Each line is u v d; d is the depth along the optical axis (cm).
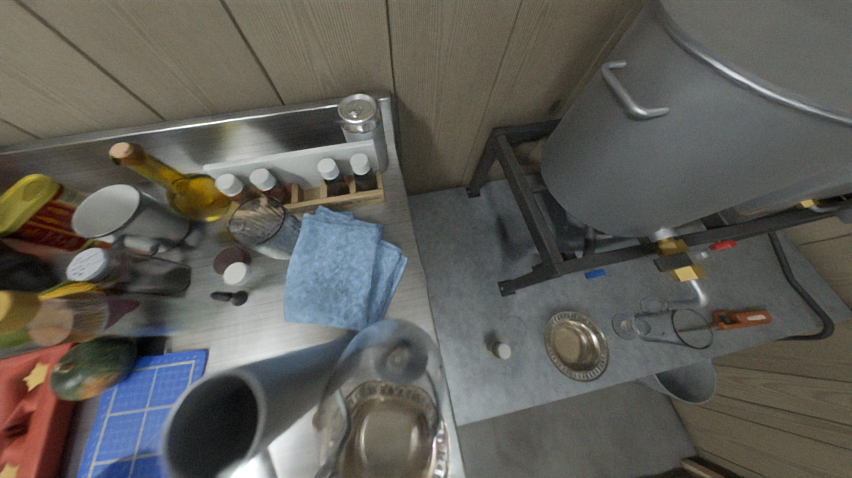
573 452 95.1
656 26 21.6
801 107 16.1
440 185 66.9
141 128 33.5
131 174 39.5
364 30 28.9
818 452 63.3
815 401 62.6
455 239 62.8
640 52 23.1
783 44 17.1
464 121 46.0
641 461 93.6
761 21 18.0
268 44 28.3
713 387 78.9
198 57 28.1
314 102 35.5
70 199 33.7
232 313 32.8
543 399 48.3
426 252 61.4
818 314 52.4
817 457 63.6
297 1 25.2
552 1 29.8
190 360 30.2
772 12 18.2
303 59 30.5
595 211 34.4
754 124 18.4
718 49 17.7
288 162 32.9
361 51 31.0
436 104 41.1
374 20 28.1
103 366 26.4
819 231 57.8
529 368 50.5
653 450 95.0
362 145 32.8
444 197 68.1
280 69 31.1
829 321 51.1
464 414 47.3
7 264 27.0
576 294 56.8
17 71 25.8
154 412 27.9
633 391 103.4
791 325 53.5
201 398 12.1
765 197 35.3
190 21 25.0
